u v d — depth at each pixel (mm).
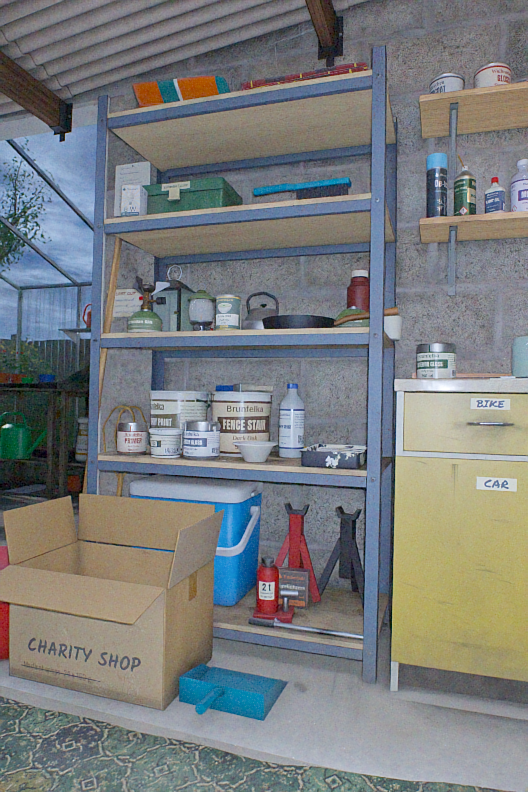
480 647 1295
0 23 1801
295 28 1971
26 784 993
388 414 1821
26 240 3985
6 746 1103
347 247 1856
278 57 1988
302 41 1961
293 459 1674
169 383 2099
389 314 1533
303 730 1201
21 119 2353
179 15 1883
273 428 1969
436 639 1327
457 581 1315
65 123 2253
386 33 1868
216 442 1627
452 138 1686
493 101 1581
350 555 1716
